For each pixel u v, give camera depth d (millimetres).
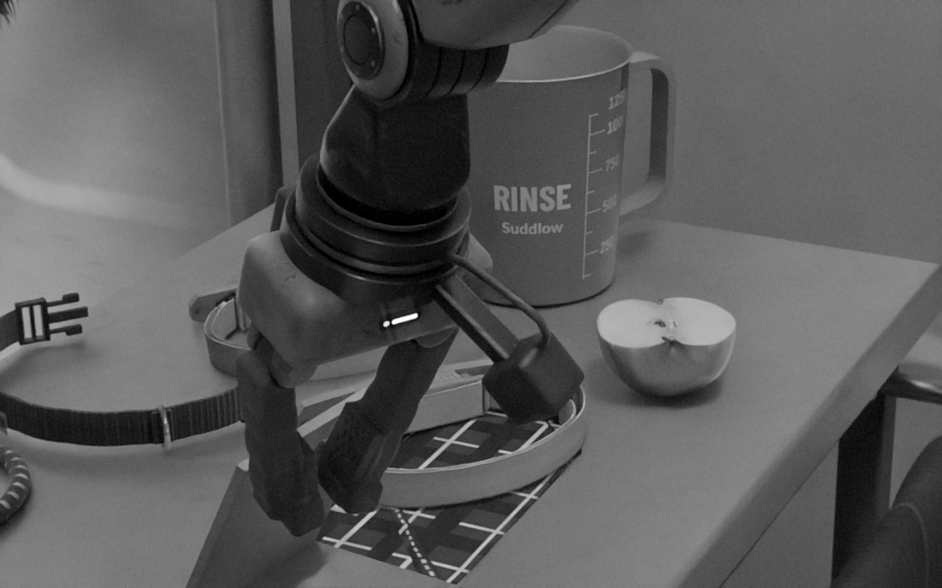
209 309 1251
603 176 1244
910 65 1504
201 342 1230
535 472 1044
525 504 1031
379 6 678
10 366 1204
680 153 1621
